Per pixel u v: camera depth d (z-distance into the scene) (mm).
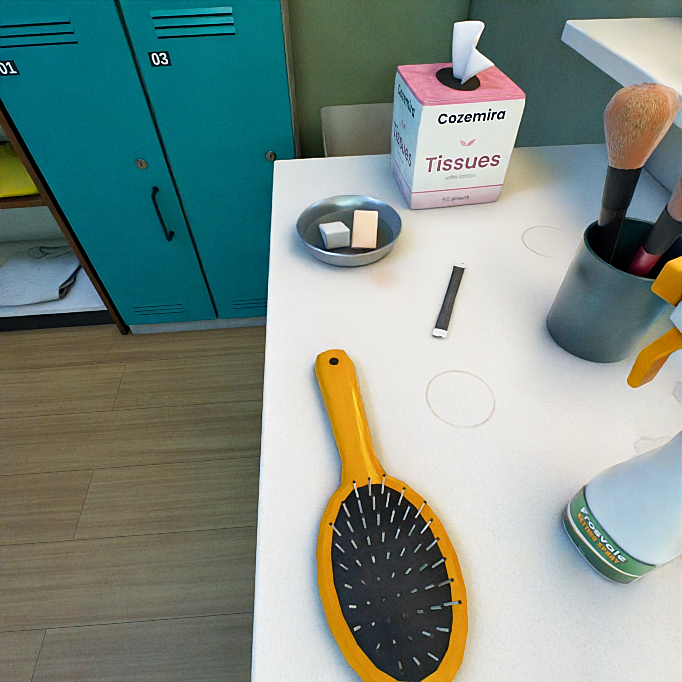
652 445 325
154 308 1360
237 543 1025
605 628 250
